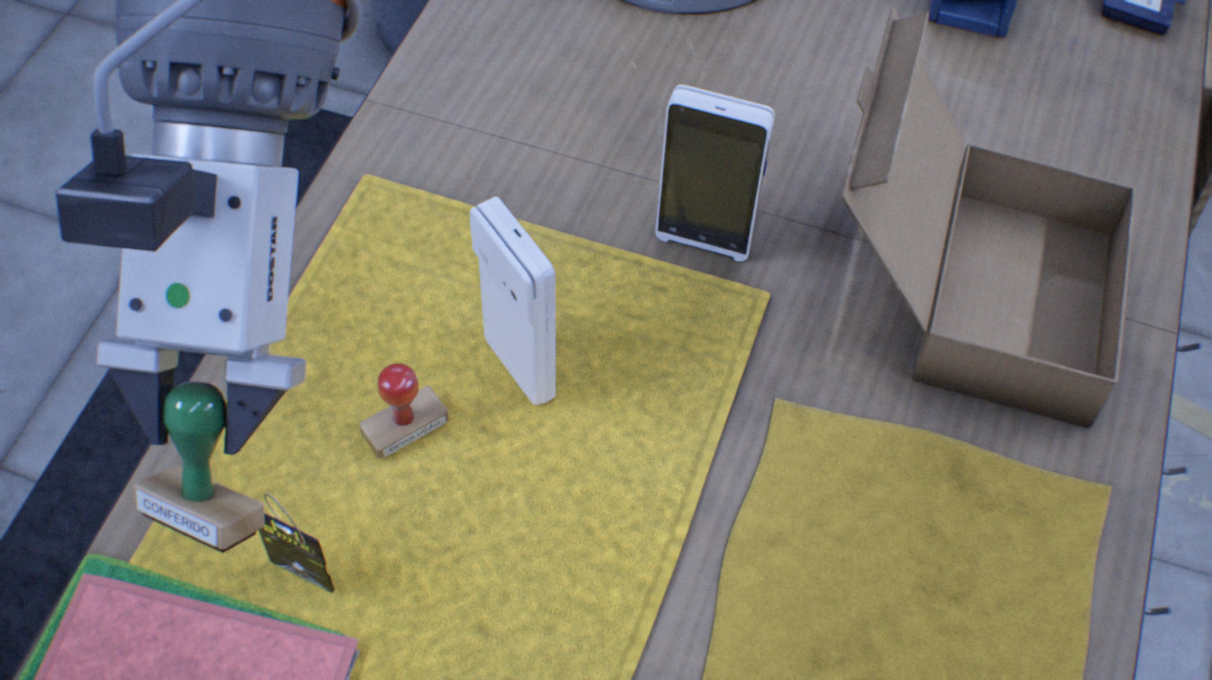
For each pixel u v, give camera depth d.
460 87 1.278
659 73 1.304
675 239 1.180
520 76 1.291
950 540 1.035
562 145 1.243
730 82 1.303
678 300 1.146
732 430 1.081
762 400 1.099
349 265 1.145
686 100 1.055
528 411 1.074
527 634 0.967
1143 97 1.331
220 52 0.590
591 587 0.992
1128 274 1.199
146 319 0.620
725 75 1.308
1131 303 1.180
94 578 0.960
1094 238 1.216
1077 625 0.999
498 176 1.217
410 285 1.137
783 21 1.358
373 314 1.118
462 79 1.284
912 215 1.070
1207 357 2.278
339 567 0.987
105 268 2.242
